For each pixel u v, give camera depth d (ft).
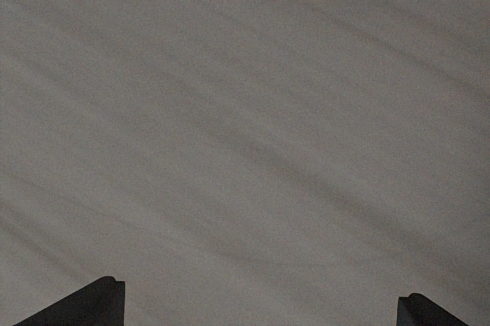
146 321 0.703
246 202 0.744
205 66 0.813
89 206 0.757
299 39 0.817
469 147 0.747
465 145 0.748
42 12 0.863
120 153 0.779
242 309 0.700
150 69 0.818
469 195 0.726
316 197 0.739
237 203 0.744
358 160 0.752
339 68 0.797
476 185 0.730
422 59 0.793
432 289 0.692
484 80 0.776
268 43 0.818
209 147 0.773
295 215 0.734
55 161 0.782
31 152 0.789
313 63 0.803
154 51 0.827
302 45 0.813
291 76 0.799
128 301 0.713
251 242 0.726
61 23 0.854
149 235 0.739
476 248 0.704
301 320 0.691
